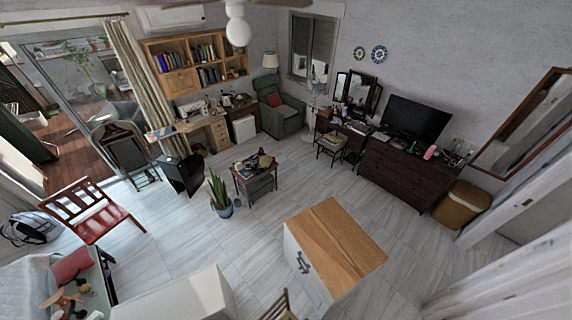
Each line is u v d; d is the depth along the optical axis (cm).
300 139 426.7
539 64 184.0
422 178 265.7
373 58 284.8
